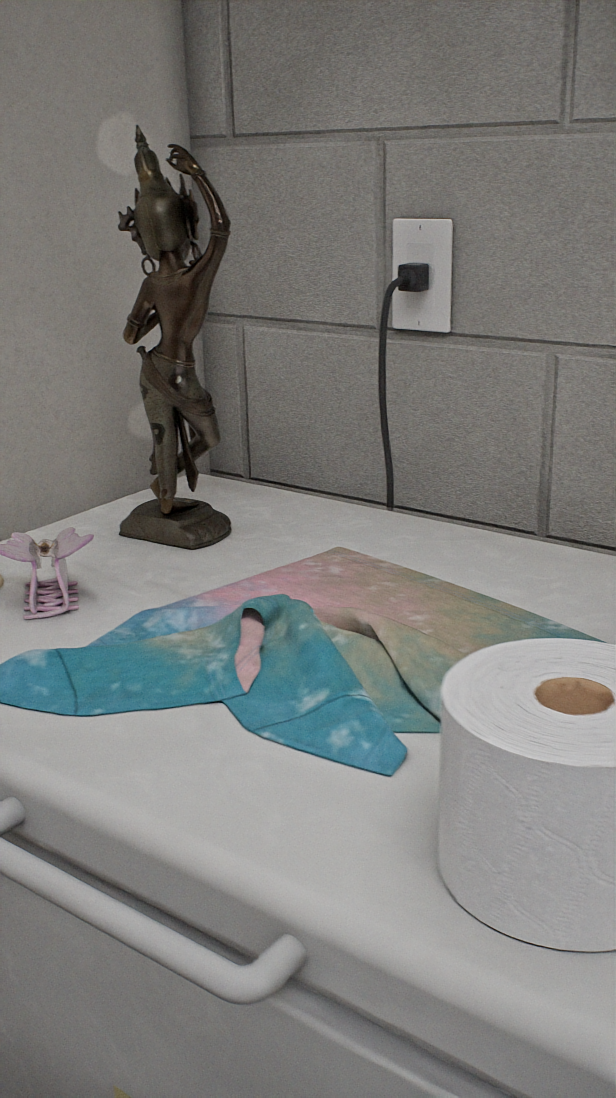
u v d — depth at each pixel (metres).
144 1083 0.682
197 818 0.601
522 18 0.968
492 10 0.982
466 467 1.148
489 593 0.894
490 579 0.923
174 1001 0.631
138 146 0.929
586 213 0.987
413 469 1.190
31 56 1.043
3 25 1.011
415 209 1.091
